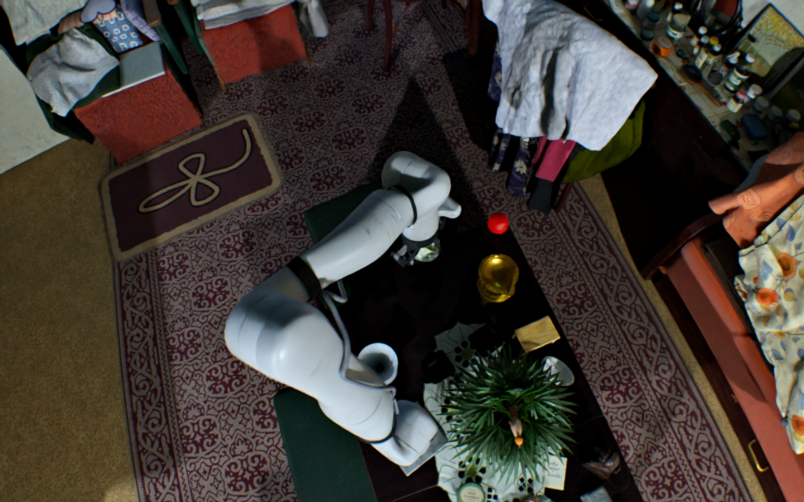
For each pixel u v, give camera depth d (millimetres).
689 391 1664
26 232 2143
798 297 1074
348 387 577
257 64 2355
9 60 1872
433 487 1054
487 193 2101
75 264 2044
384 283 1277
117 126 2117
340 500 1200
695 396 1654
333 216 1599
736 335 1388
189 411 1722
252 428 1688
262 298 514
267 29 2202
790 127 1396
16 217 2190
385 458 1088
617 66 1270
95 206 2188
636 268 1910
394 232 626
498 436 971
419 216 674
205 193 2169
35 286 2002
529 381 995
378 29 2641
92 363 1826
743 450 1552
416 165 677
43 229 2145
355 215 612
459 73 2448
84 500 1575
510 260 1171
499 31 1637
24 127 2192
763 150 1474
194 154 2280
